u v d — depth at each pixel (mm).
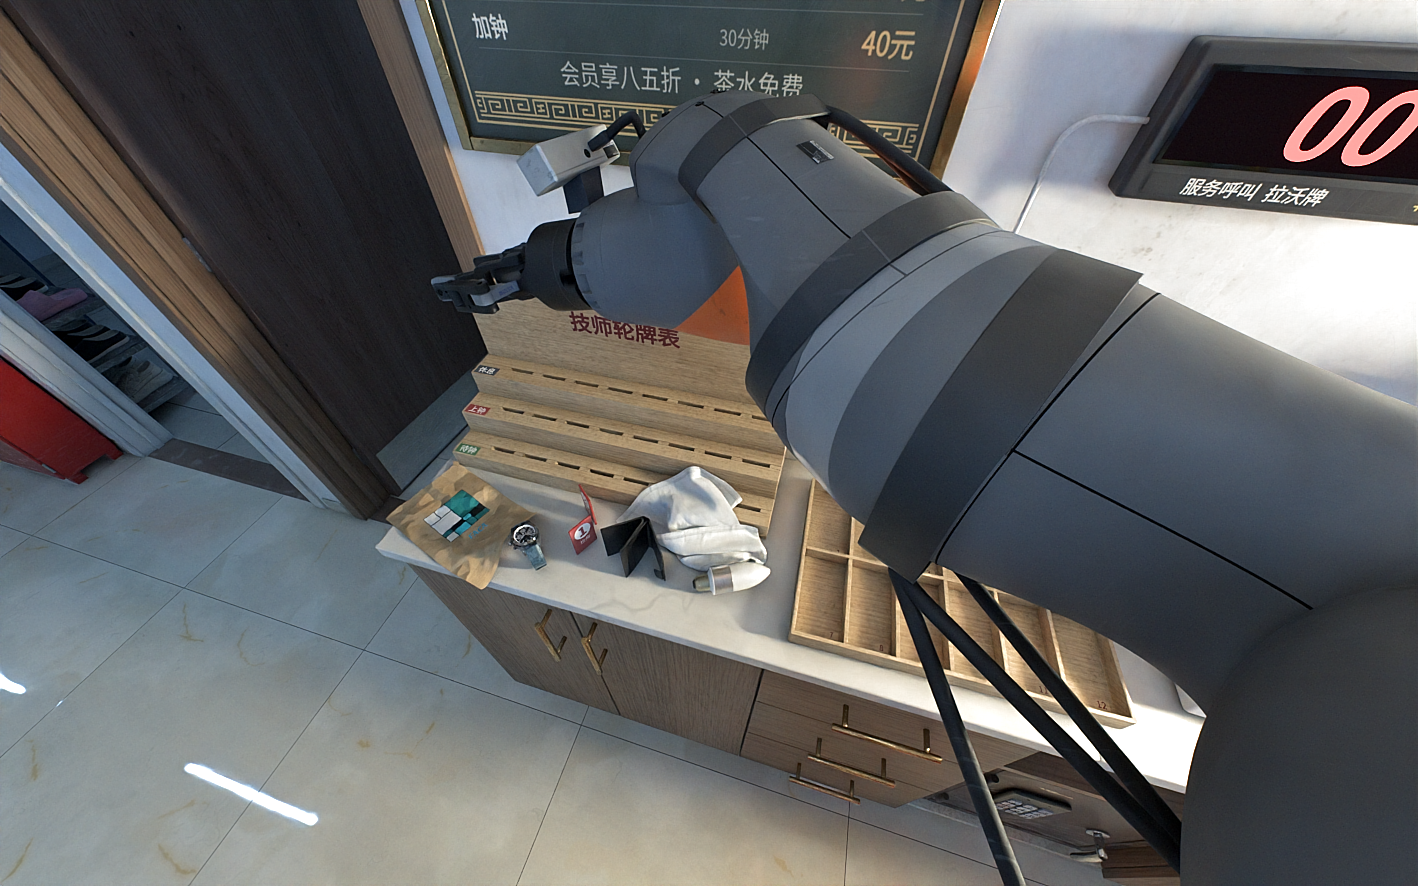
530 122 648
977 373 149
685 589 783
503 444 946
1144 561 152
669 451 866
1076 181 538
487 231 804
